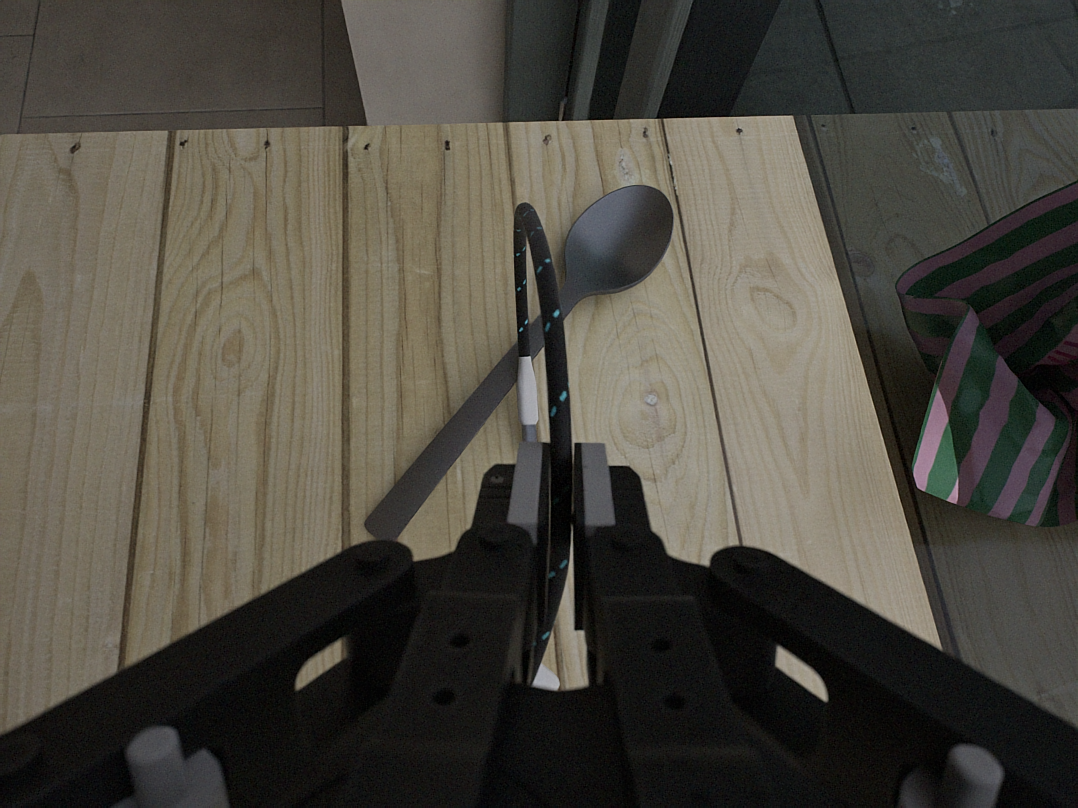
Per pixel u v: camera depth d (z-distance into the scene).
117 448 0.284
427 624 0.089
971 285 0.306
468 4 0.851
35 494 0.276
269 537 0.277
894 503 0.302
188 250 0.317
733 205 0.348
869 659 0.091
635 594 0.103
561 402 0.150
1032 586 0.295
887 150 0.368
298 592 0.103
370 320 0.312
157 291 0.309
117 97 1.252
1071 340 0.264
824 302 0.334
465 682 0.080
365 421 0.296
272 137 0.341
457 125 0.352
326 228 0.326
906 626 0.285
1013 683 0.281
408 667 0.082
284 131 0.342
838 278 0.339
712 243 0.340
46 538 0.271
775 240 0.343
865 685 0.089
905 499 0.303
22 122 1.219
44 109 1.232
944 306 0.296
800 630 0.096
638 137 0.358
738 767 0.066
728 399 0.313
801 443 0.308
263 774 0.095
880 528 0.298
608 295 0.326
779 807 0.072
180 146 0.335
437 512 0.286
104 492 0.278
